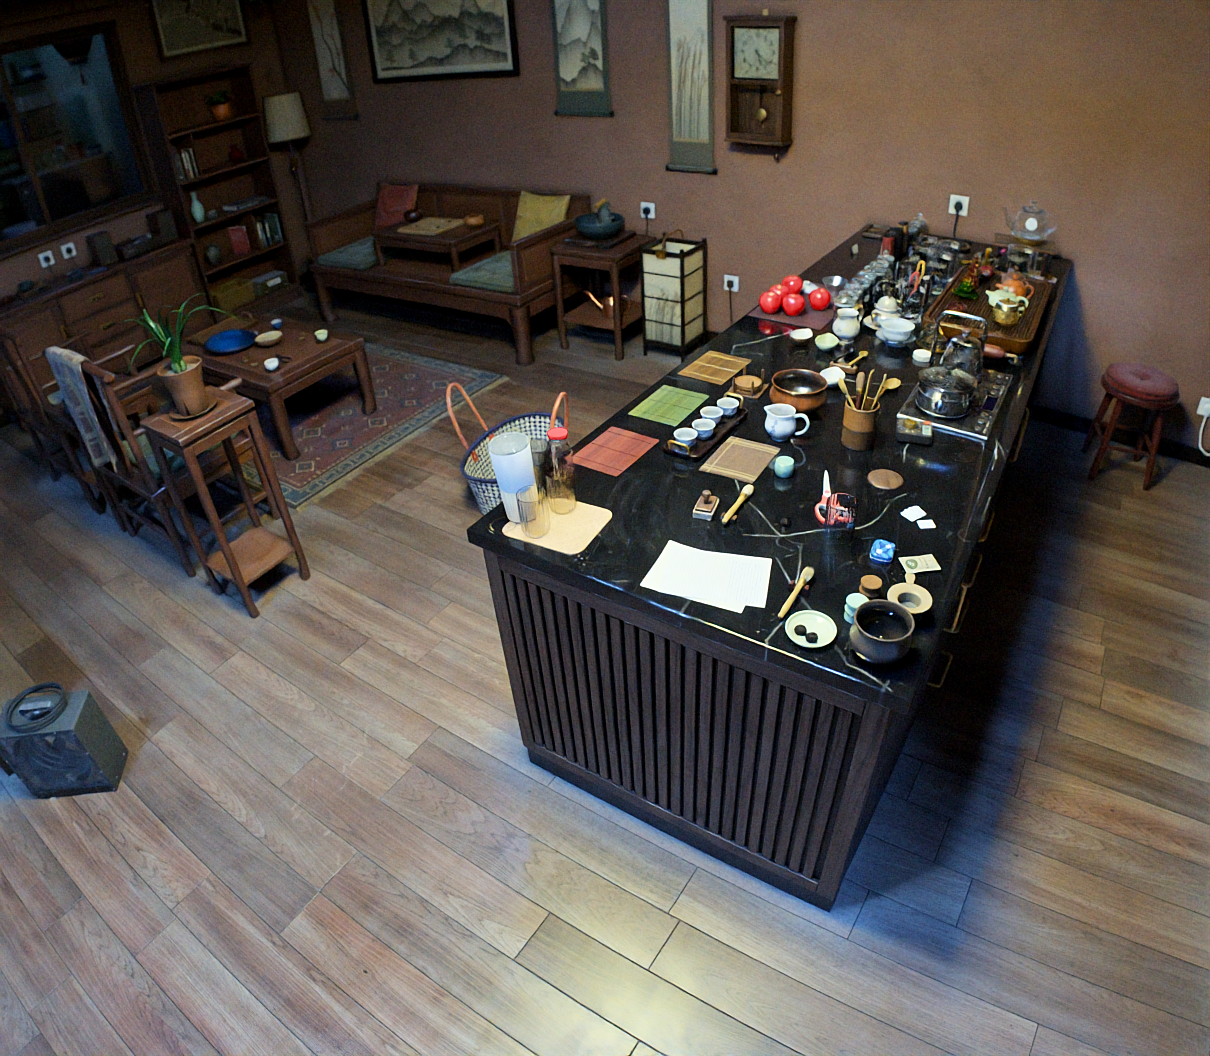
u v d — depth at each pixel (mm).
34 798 2082
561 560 1611
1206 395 3109
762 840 1752
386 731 2310
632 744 1815
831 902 1737
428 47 4449
